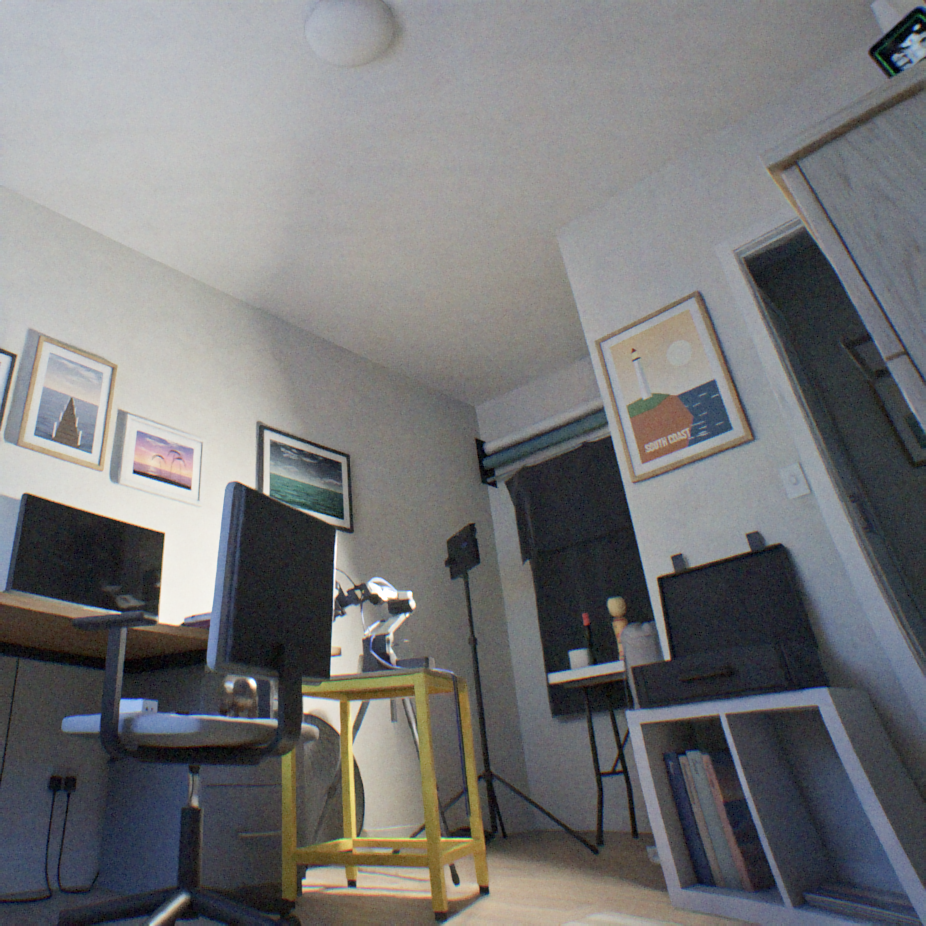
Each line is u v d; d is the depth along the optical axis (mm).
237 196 3372
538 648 3902
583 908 1677
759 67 2766
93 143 3102
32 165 3199
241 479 3388
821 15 2557
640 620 3468
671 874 1703
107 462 2956
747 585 2155
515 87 2879
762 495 2300
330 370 4232
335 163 3212
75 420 2926
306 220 3506
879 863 1716
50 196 3358
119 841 2030
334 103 2947
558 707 3483
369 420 4240
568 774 3426
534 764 3581
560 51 2737
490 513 4584
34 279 3168
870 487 3003
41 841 2029
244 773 2001
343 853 1759
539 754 3588
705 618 2193
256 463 3501
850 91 2632
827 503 2119
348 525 3657
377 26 2571
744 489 2358
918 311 553
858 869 1727
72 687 2360
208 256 3717
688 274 2905
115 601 2472
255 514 1629
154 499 3015
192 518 3092
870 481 3013
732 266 2747
